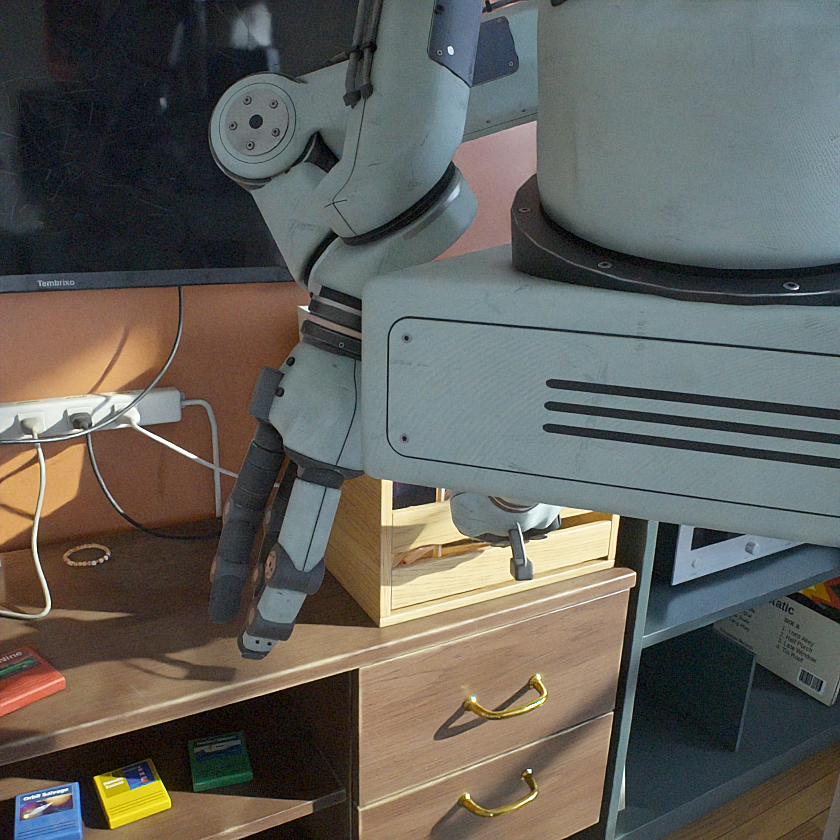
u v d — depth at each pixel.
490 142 1.271
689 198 0.246
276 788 0.938
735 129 0.229
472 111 0.646
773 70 0.218
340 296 0.478
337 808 0.982
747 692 1.378
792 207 0.239
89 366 1.059
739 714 1.397
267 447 0.529
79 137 0.914
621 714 1.129
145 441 1.125
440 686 0.930
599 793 1.153
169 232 0.995
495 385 0.278
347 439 0.461
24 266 0.923
